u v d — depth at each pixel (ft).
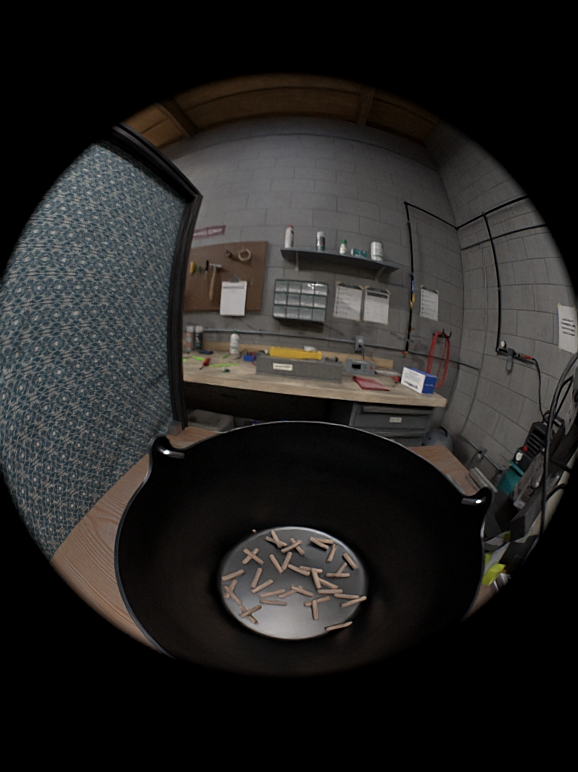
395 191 3.310
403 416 2.711
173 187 0.939
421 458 0.615
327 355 4.843
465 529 0.258
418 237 3.707
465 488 1.022
